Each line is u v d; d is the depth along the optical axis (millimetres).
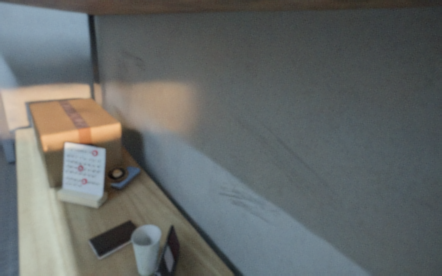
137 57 1163
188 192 952
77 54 1859
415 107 354
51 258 706
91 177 933
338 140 452
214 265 732
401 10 350
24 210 872
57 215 863
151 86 1082
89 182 929
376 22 376
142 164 1327
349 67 417
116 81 1483
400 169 380
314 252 530
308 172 513
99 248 738
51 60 1768
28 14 1621
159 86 1018
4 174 1414
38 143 1135
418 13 336
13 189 1298
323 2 359
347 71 421
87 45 1884
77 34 1822
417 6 324
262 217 644
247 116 633
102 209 912
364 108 408
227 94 683
